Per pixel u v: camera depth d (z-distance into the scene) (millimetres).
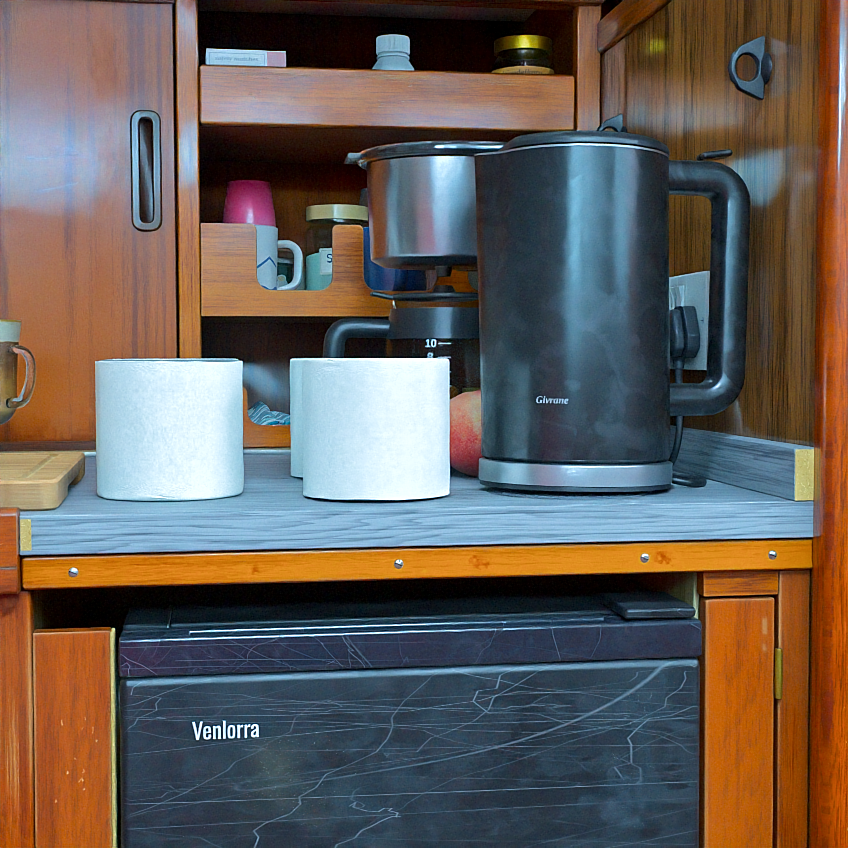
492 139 1678
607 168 1067
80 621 1440
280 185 1877
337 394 1038
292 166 1878
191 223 1565
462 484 1189
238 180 1714
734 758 1065
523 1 1597
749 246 1183
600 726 1043
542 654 1033
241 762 1004
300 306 1589
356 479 1036
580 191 1066
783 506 1048
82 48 1546
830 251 1024
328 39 1877
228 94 1565
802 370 1079
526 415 1081
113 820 999
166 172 1566
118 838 1574
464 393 1246
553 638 1034
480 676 1027
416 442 1043
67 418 1563
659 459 1098
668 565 1040
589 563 1031
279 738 1007
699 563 1044
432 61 1900
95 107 1551
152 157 1559
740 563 1049
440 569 1015
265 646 1003
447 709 1025
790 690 1069
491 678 1028
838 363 1026
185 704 996
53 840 994
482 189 1117
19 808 985
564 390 1068
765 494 1100
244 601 1125
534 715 1035
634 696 1046
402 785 1022
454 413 1231
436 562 1014
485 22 1908
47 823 993
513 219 1092
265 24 1864
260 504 1034
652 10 1427
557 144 1069
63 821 994
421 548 1013
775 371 1131
